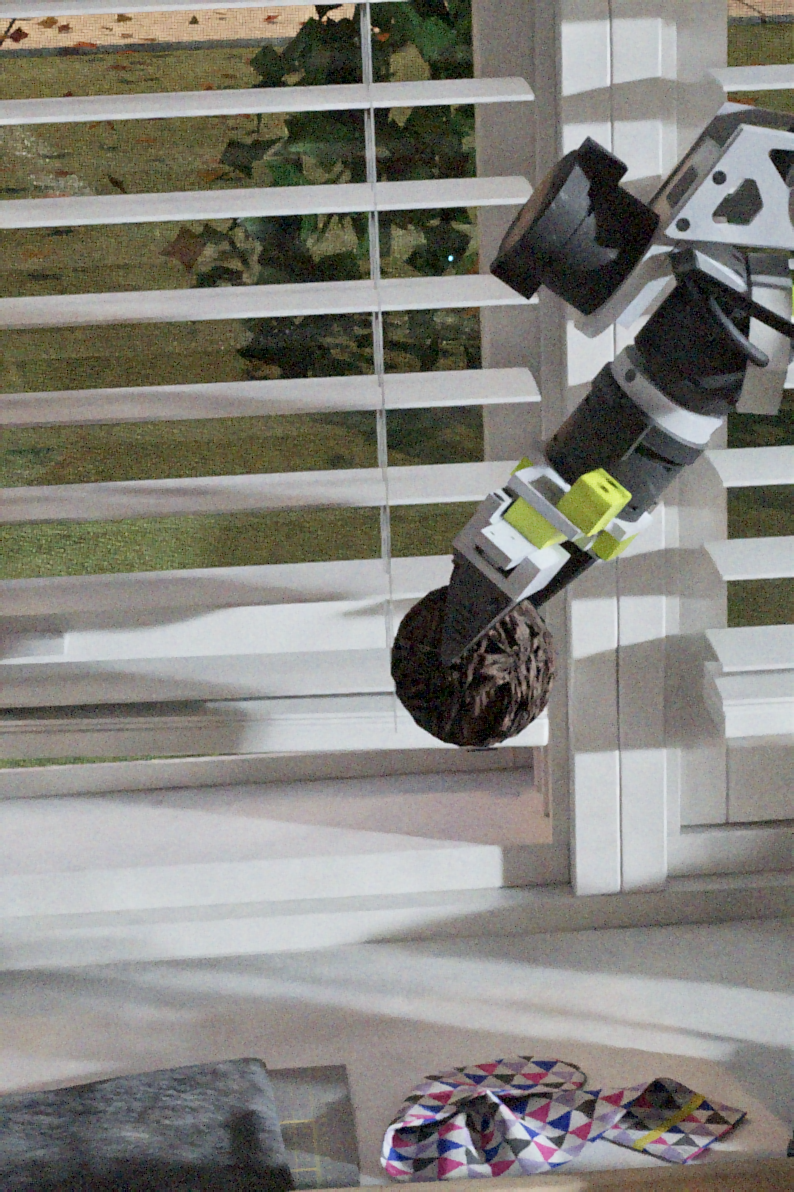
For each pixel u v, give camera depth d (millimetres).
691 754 1671
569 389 1564
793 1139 1397
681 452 1280
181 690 1540
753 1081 1479
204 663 1578
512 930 1666
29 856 1681
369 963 1633
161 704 1552
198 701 1556
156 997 1600
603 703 1625
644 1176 1264
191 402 1502
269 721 1542
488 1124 1434
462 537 1256
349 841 1685
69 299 1508
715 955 1626
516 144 1549
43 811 1748
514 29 1529
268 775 1779
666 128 1540
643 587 1604
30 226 1447
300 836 1695
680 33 1536
